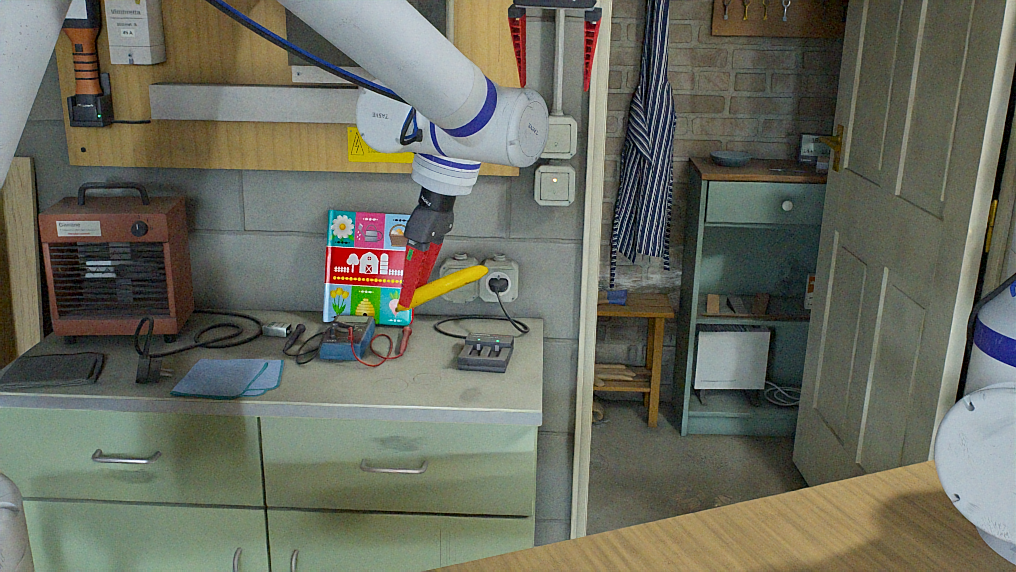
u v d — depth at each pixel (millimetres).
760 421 3193
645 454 3071
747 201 2925
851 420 2552
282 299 1829
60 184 1773
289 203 1769
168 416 1481
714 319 3069
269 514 1530
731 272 3280
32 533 1558
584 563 1067
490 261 1761
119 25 1594
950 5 2037
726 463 3023
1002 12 1822
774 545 1107
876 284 2399
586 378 1858
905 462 2227
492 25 1638
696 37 3052
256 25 989
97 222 1573
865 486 1239
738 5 2997
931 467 1290
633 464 3007
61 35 1669
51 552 1569
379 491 1510
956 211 1997
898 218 2274
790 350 3362
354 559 1551
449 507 1514
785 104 3106
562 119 1657
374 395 1470
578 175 1733
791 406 3223
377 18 960
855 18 2538
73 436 1499
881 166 2399
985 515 908
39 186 1776
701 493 2846
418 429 1473
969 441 905
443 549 1539
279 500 1521
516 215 1761
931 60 2122
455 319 1794
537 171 1687
